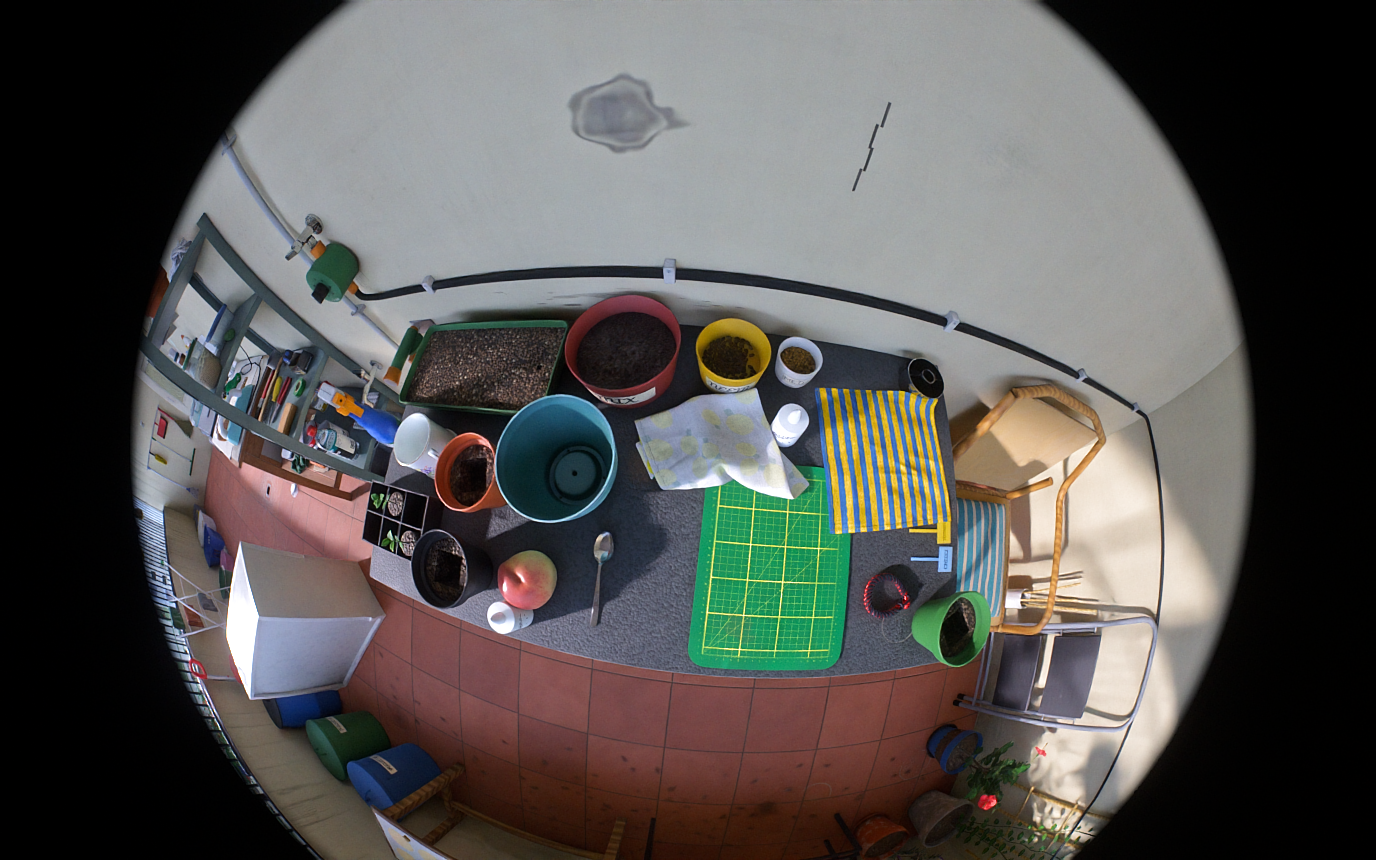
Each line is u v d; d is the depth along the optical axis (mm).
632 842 774
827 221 345
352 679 920
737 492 489
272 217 171
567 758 935
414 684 980
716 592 445
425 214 331
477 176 292
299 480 886
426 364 522
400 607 1101
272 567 559
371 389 965
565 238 410
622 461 507
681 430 514
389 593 1117
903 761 884
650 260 449
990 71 88
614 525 477
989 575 758
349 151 175
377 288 468
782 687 1054
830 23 116
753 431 510
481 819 634
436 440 448
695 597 442
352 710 843
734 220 369
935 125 182
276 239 233
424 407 520
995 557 774
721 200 342
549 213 366
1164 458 320
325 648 733
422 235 369
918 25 83
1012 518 1132
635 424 517
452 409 511
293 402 579
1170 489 279
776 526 473
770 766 934
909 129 199
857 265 401
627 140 269
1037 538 946
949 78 123
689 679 1071
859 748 936
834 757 931
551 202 349
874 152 240
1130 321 234
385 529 429
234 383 567
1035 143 130
